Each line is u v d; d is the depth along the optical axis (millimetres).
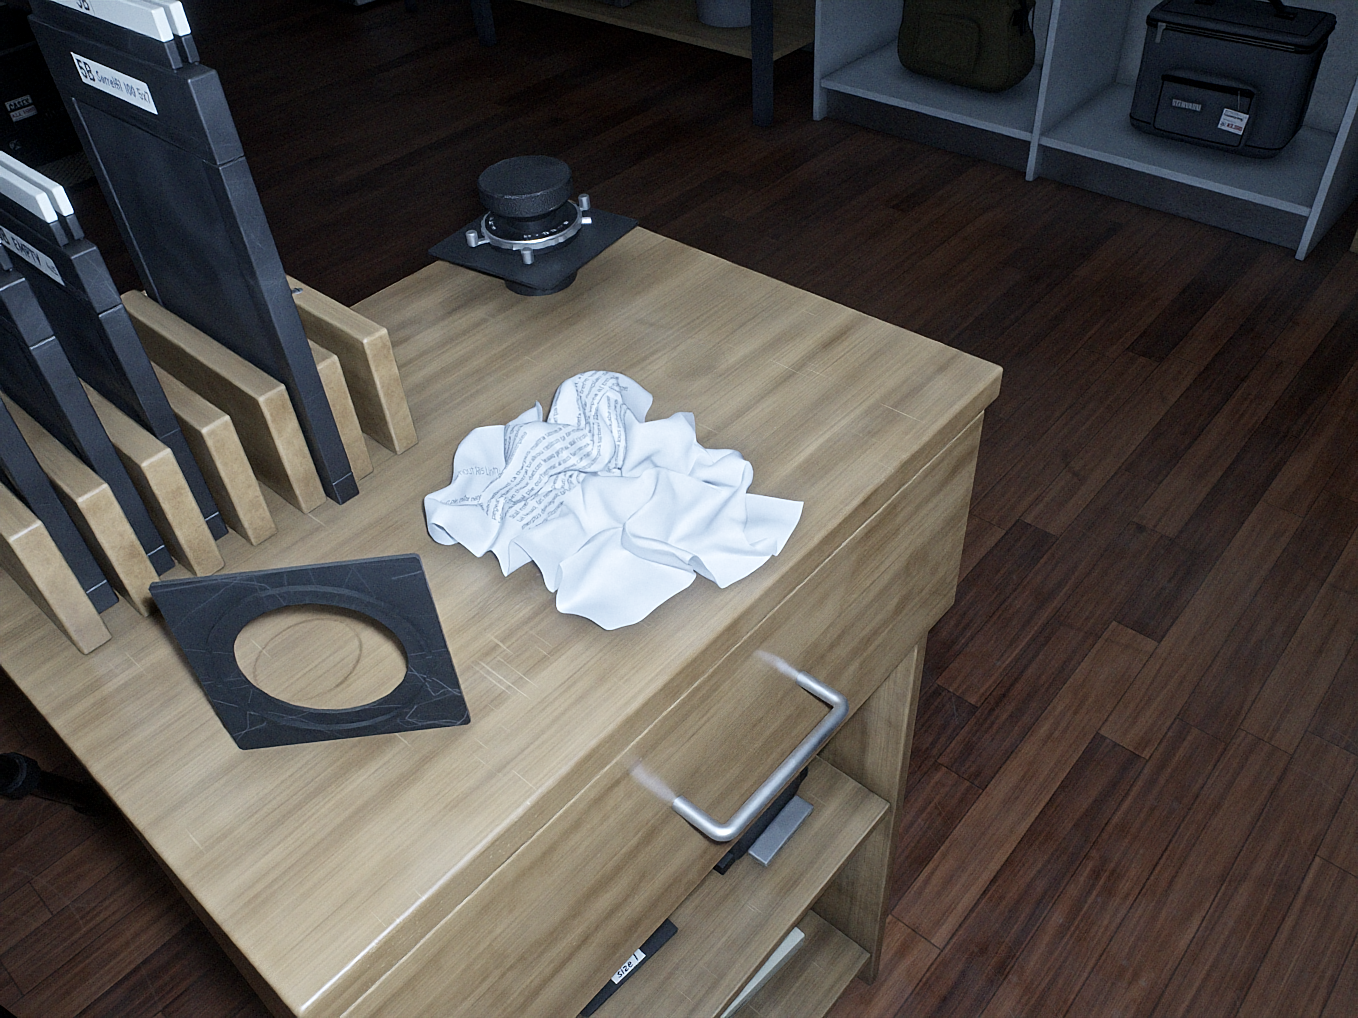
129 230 549
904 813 1303
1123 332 2027
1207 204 2287
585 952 523
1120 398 1879
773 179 2576
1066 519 1663
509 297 701
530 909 462
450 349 659
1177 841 1254
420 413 612
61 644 495
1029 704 1411
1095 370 1943
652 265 721
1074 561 1596
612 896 519
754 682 541
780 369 625
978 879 1234
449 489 513
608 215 709
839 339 644
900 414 588
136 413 500
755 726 565
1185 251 2234
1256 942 1160
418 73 3234
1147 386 1900
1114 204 2399
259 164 2810
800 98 2931
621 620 476
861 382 611
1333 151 2034
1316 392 1863
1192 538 1618
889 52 2854
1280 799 1286
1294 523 1629
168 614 388
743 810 521
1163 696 1408
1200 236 2276
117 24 425
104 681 477
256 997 1175
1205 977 1135
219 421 491
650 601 488
